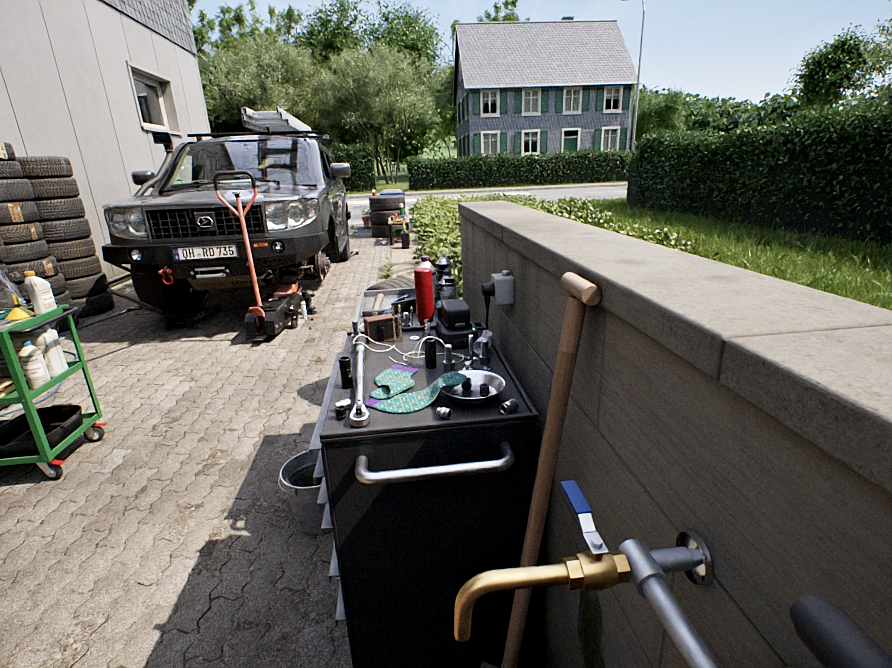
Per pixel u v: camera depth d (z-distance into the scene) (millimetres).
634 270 747
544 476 869
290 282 5231
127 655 1510
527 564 932
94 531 2051
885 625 332
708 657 428
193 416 2998
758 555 451
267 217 4311
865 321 485
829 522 371
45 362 2468
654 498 640
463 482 1037
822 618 289
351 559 1068
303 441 2675
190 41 10001
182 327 4781
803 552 398
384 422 1013
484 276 1786
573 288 760
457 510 1059
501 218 1539
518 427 1008
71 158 6046
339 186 7227
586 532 546
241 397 3231
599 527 841
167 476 2408
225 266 4176
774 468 423
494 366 1272
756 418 441
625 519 733
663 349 590
